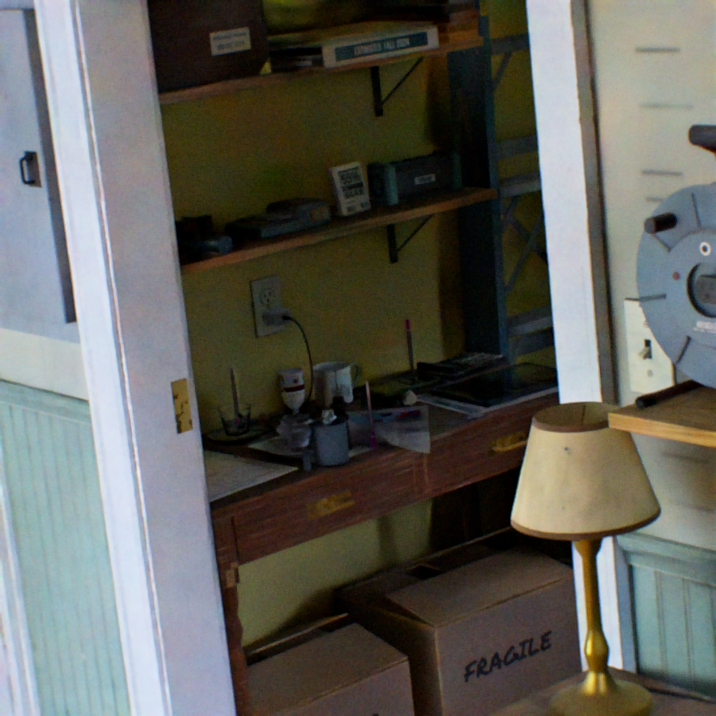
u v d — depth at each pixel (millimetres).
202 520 3527
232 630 3658
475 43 4157
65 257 3443
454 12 4087
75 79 3285
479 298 4450
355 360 4339
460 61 4357
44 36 3313
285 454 3811
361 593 4255
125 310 3380
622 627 2584
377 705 3954
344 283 4297
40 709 3902
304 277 4228
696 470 2452
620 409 2308
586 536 2304
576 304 2519
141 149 3365
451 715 4081
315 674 3914
